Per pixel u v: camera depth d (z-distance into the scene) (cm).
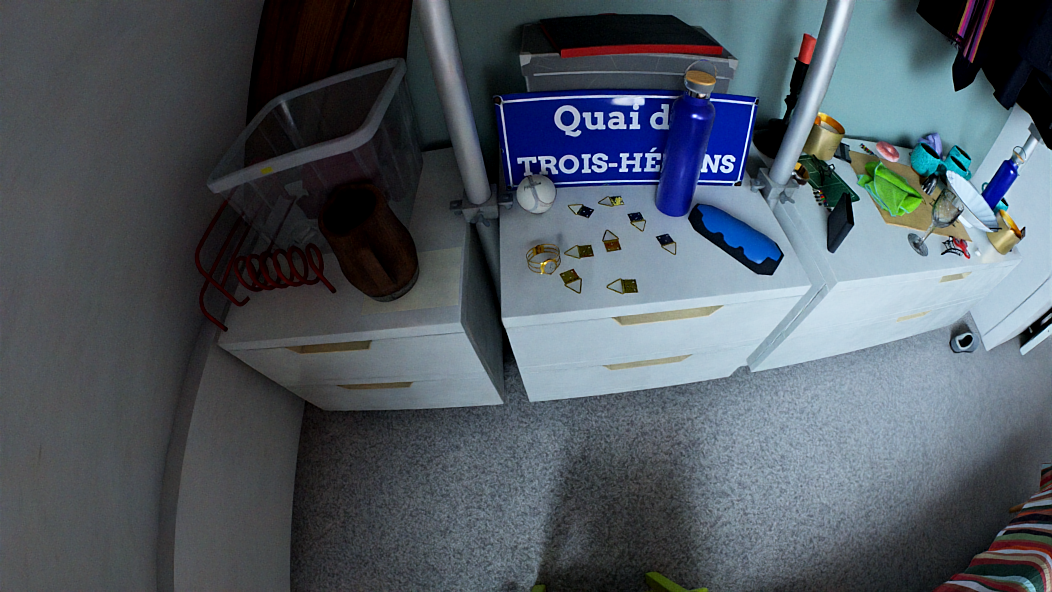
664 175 60.8
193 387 67.4
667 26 56.2
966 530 56.6
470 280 69.4
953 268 53.9
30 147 10.2
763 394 100.8
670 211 65.5
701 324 64.8
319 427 107.2
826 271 58.6
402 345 63.8
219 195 69.5
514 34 66.6
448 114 51.2
